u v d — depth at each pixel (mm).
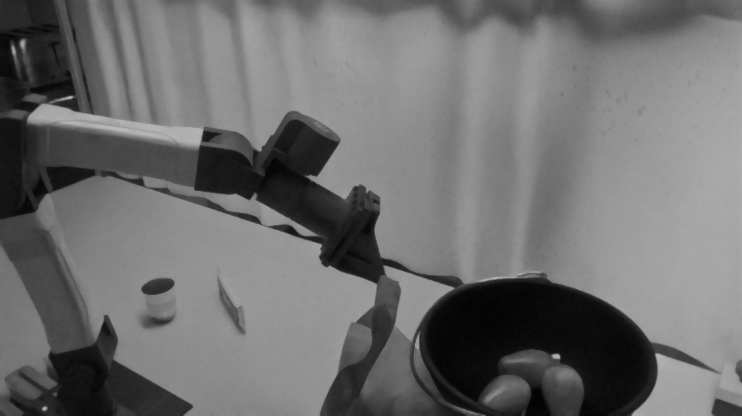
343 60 1185
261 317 1161
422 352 850
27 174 697
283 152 733
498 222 1137
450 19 1038
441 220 1214
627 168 965
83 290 787
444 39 1054
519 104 1029
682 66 864
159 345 1096
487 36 1008
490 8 987
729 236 922
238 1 1279
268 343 1092
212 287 1259
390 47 1128
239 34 1324
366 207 748
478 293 996
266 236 1447
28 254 723
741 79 840
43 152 671
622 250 1020
